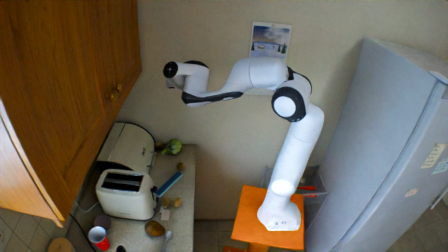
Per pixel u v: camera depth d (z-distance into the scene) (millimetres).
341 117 1414
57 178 459
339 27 1156
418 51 1083
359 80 1216
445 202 2072
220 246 1823
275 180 838
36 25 361
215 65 1256
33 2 337
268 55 1232
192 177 1300
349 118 1322
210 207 1946
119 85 816
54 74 448
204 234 1914
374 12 1102
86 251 850
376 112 1069
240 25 1142
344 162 1355
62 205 468
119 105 904
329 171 1534
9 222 543
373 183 1056
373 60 1080
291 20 1134
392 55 931
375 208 1016
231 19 1123
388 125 974
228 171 1706
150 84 1294
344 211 1295
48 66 422
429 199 1072
